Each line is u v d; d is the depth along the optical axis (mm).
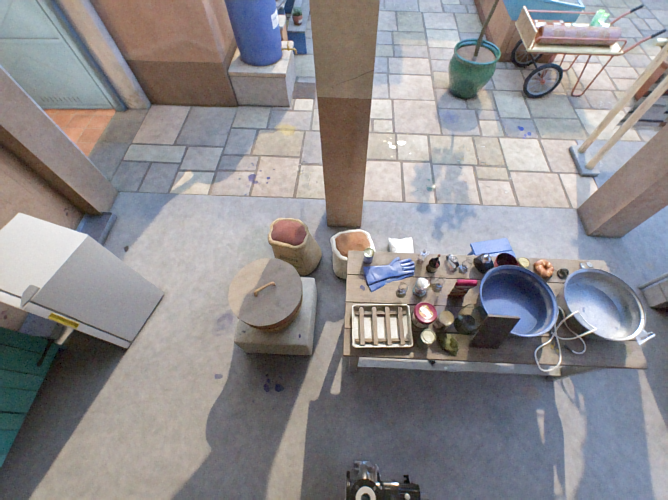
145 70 3266
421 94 3748
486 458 1945
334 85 1647
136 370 2181
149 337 2295
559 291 1708
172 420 2032
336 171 2196
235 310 1761
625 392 2139
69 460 1921
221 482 1874
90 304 1854
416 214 2867
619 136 2751
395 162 3189
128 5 2761
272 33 3106
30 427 2006
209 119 3491
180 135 3360
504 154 3262
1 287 1564
